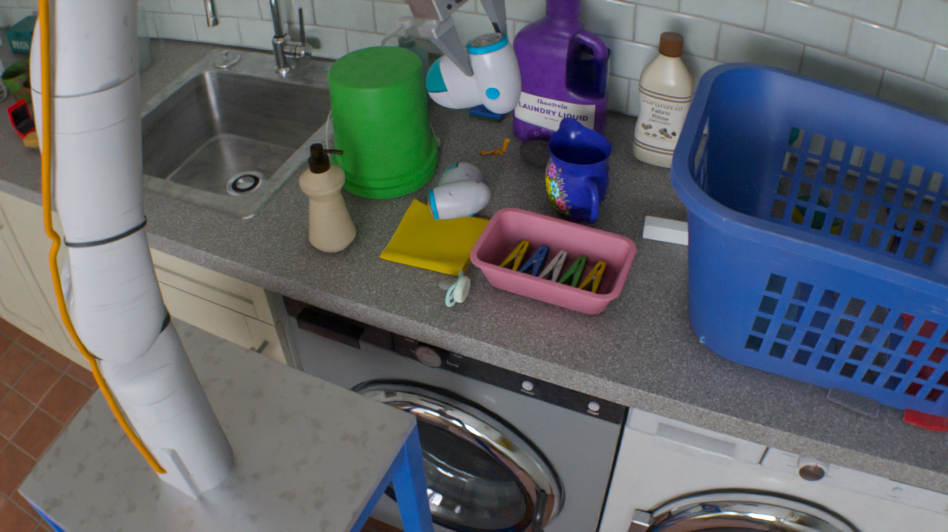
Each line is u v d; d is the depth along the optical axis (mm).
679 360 960
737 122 1029
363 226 1174
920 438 834
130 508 783
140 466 827
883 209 1174
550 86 1215
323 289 1076
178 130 1584
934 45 1004
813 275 768
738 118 1026
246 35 1636
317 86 1503
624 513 1276
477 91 825
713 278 859
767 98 1005
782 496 1078
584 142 1146
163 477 804
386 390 1274
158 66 1643
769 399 904
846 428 860
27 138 1395
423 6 732
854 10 1038
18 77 1514
